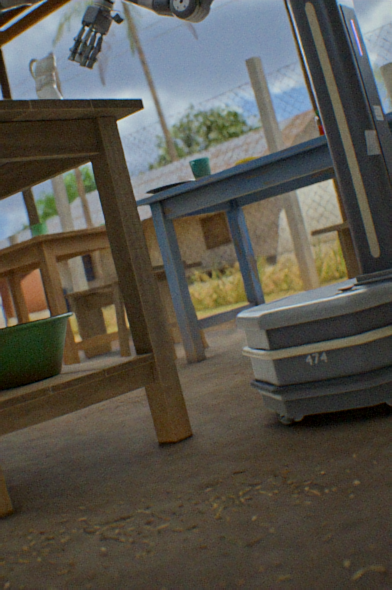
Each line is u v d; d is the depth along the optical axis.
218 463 1.489
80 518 1.307
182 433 1.796
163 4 2.204
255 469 1.375
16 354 1.667
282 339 1.594
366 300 1.500
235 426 1.811
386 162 1.647
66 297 5.264
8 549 1.198
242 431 1.735
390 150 1.688
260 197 3.720
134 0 2.283
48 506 1.438
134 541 1.116
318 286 6.176
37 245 4.043
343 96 1.645
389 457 1.223
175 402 1.804
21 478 1.751
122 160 1.864
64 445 2.076
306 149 2.897
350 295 1.506
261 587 0.835
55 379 1.676
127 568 1.002
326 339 1.539
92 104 1.767
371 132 1.634
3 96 6.302
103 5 2.343
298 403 1.586
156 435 1.932
